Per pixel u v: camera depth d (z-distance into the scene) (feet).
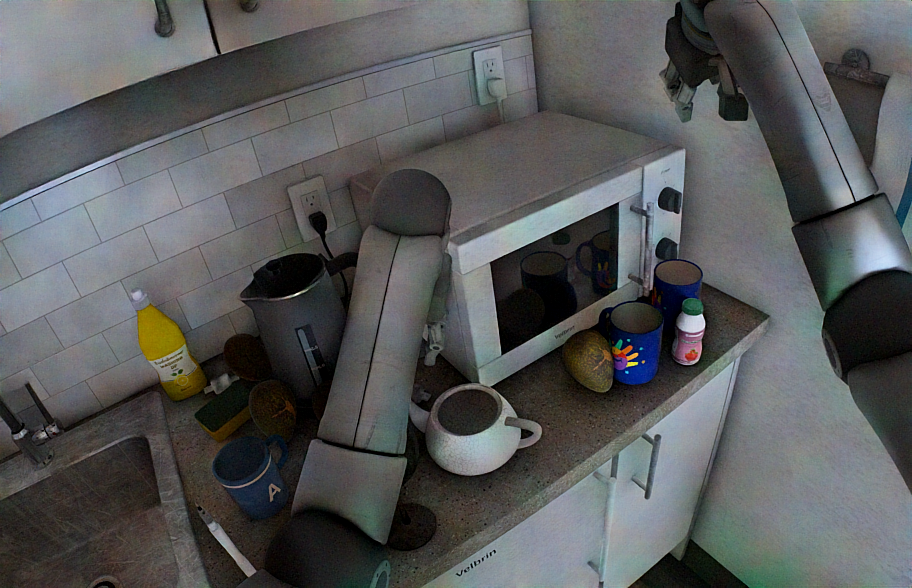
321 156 3.173
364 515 1.260
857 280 1.107
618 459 2.802
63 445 2.771
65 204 2.458
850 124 2.055
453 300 2.500
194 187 2.827
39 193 2.358
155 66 1.605
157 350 2.789
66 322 2.691
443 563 2.055
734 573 4.080
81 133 2.385
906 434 0.838
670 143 3.030
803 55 1.108
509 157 2.962
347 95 3.094
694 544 4.430
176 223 2.851
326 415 1.382
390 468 1.327
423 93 3.357
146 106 2.521
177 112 2.625
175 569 2.655
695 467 3.610
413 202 1.467
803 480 3.092
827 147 1.106
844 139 1.101
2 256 2.353
